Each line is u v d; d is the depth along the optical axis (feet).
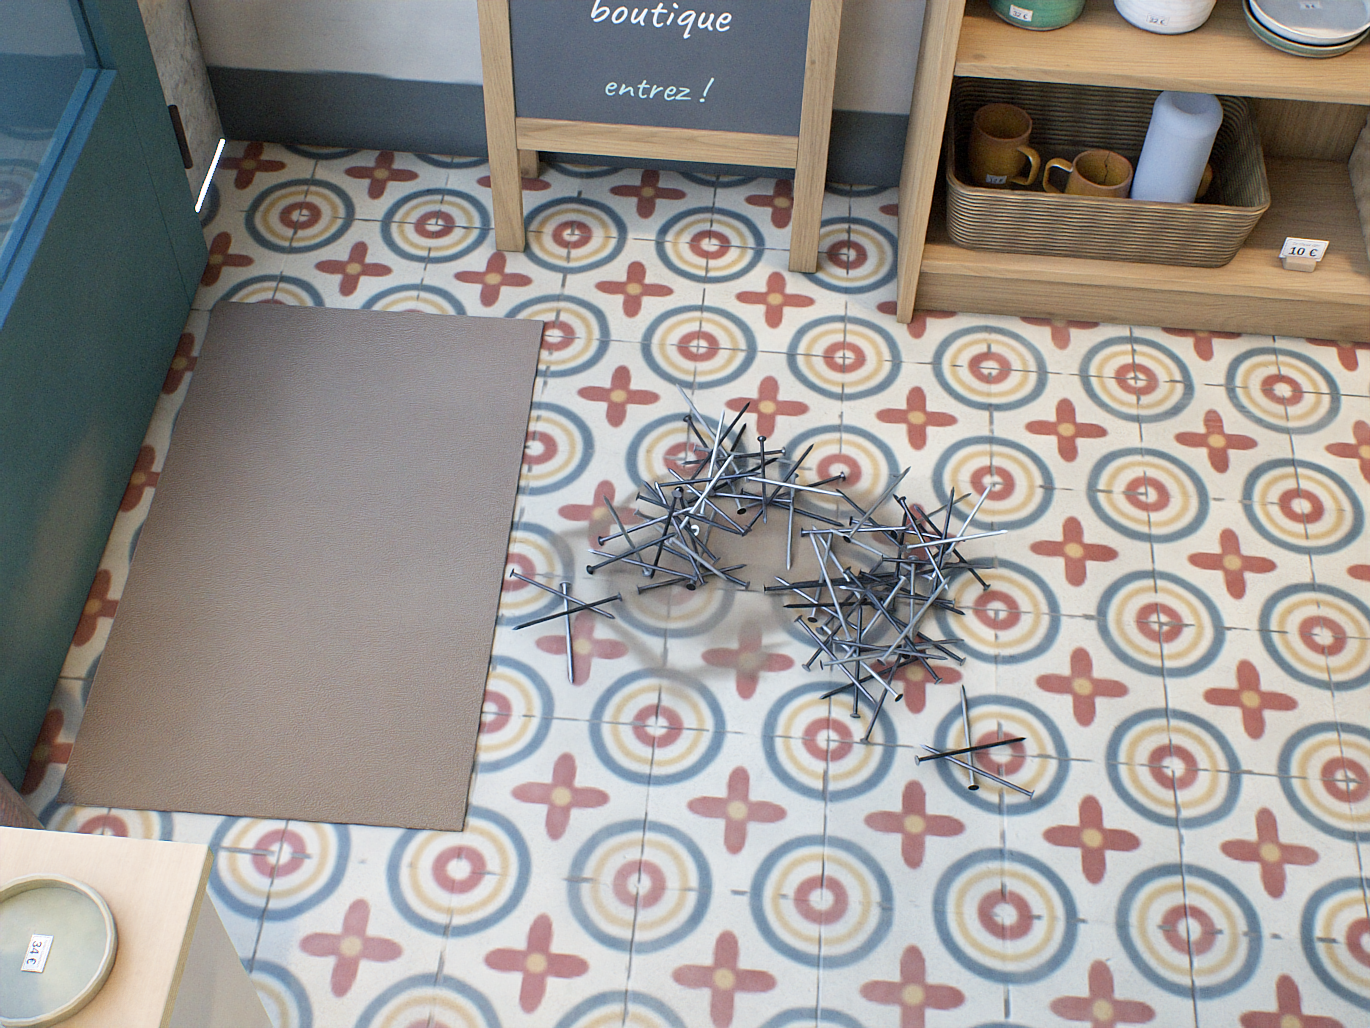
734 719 6.585
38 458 6.248
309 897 6.104
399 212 8.231
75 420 6.560
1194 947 6.065
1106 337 7.839
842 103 8.031
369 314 7.798
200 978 4.487
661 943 6.031
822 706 6.629
